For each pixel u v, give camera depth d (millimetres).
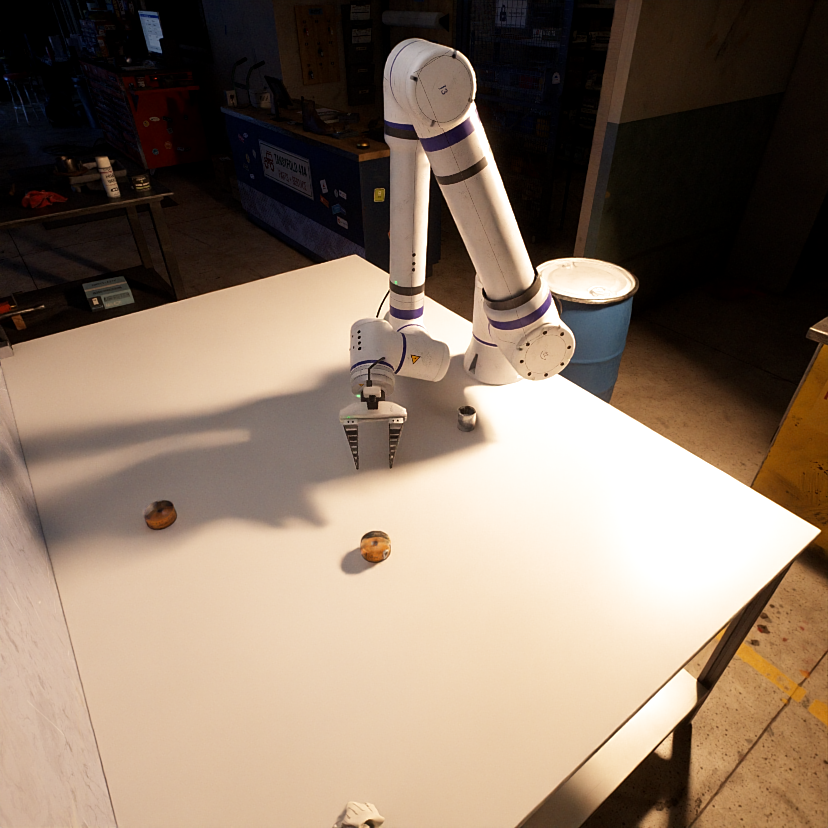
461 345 1751
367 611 1008
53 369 1649
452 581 1058
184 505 1215
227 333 1817
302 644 957
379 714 865
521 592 1038
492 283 1223
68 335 1810
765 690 1754
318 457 1337
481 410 1483
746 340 3477
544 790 783
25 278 4257
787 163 3635
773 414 2878
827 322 1783
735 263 4135
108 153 7444
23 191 3098
